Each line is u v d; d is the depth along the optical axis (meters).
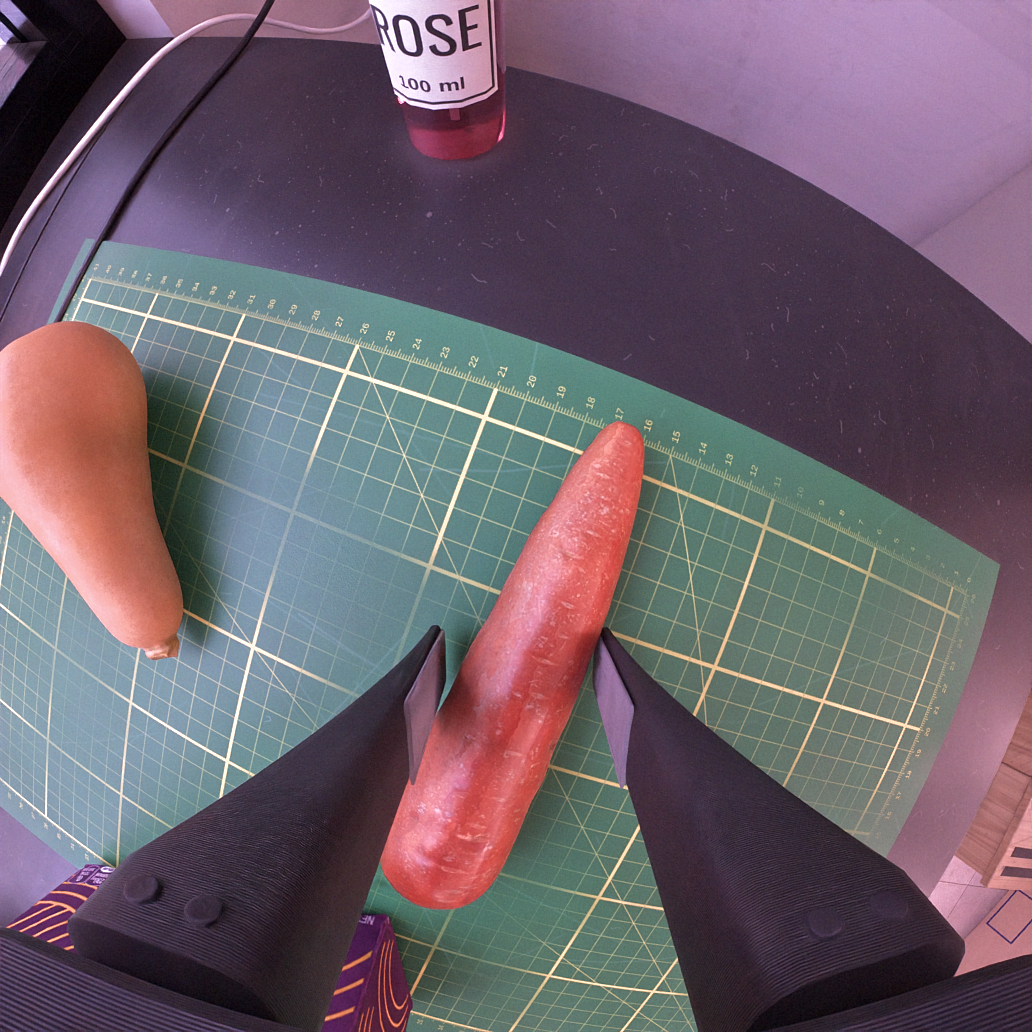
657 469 0.159
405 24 0.096
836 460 0.160
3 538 0.164
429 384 0.161
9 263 0.168
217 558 0.161
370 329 0.161
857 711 0.157
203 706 0.161
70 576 0.124
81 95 0.169
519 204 0.163
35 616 0.163
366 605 0.160
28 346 0.102
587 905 0.157
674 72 0.386
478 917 0.158
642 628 0.159
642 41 0.361
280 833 0.052
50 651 0.163
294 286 0.162
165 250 0.164
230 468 0.162
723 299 0.162
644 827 0.079
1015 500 0.158
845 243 0.161
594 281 0.162
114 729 0.162
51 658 0.163
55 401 0.107
